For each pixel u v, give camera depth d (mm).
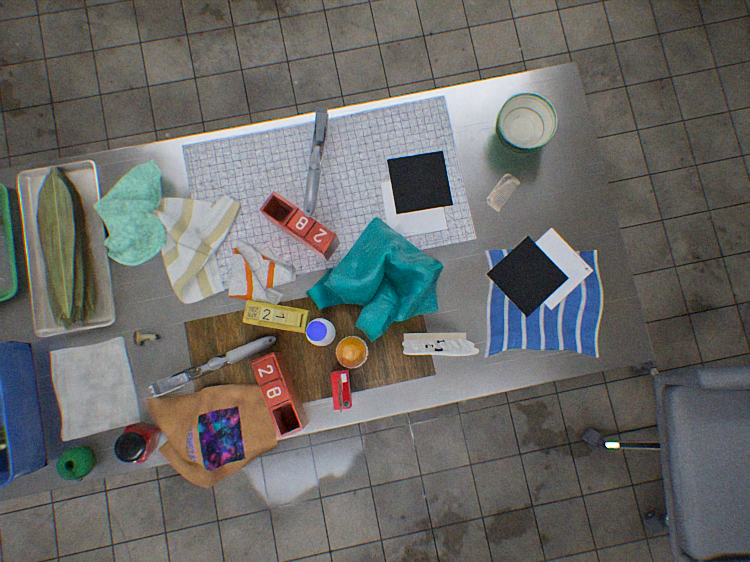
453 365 1275
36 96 2205
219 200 1312
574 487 2034
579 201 1330
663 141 2213
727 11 2289
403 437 2049
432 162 1332
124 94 2211
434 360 1276
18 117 2192
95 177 1302
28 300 1282
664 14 2284
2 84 2209
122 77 2220
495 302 1293
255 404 1255
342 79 2231
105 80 2217
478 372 1273
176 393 1259
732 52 2266
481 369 1274
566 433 2059
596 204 1330
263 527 2002
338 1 2275
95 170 1304
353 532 2004
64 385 1253
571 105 1362
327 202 1318
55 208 1273
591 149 1347
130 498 2010
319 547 1996
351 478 2028
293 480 2025
